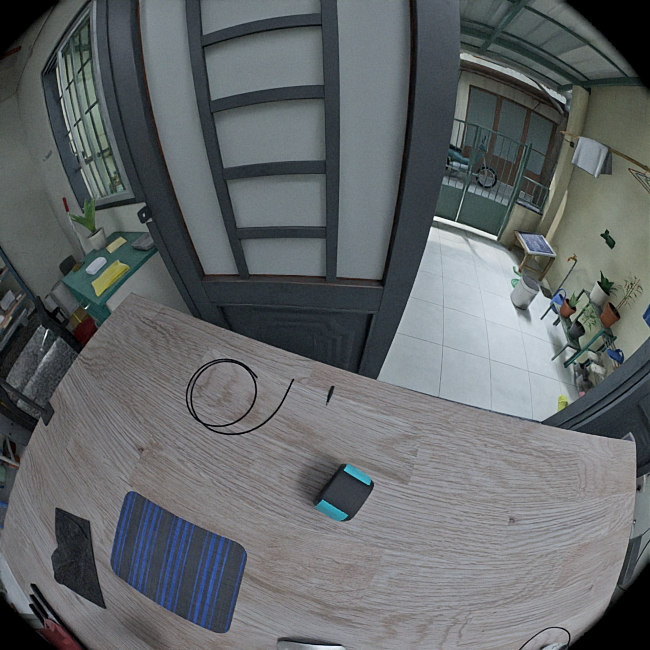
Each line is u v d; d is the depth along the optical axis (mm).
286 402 436
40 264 1201
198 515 295
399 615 163
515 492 269
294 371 478
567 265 1550
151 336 548
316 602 198
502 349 1438
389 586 208
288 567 244
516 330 1538
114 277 664
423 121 272
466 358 1421
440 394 1281
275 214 488
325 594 209
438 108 245
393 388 444
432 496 305
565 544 136
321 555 258
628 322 648
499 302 1743
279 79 259
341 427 402
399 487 324
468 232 2538
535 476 275
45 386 758
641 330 494
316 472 352
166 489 319
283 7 133
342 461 363
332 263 558
